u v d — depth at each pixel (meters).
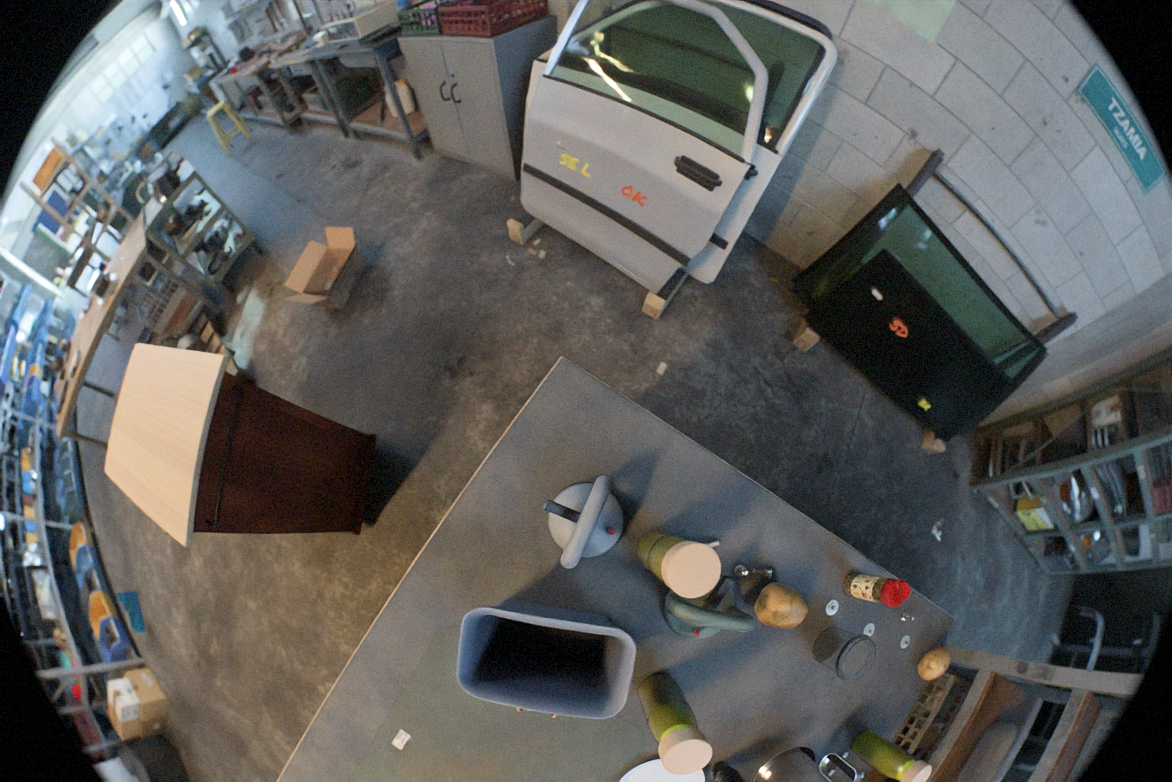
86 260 1.017
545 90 1.114
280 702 0.965
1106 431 0.496
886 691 0.423
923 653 0.442
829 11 0.591
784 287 1.703
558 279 1.666
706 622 0.405
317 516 0.969
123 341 1.554
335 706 0.406
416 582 0.500
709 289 1.675
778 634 0.482
